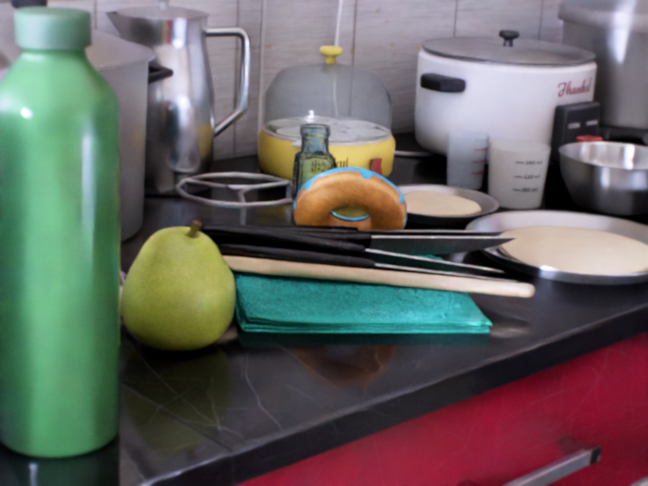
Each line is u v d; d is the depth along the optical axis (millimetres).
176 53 1280
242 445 750
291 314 944
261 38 1480
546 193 1413
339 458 842
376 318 951
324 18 1564
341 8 1551
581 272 1101
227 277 885
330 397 826
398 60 1677
